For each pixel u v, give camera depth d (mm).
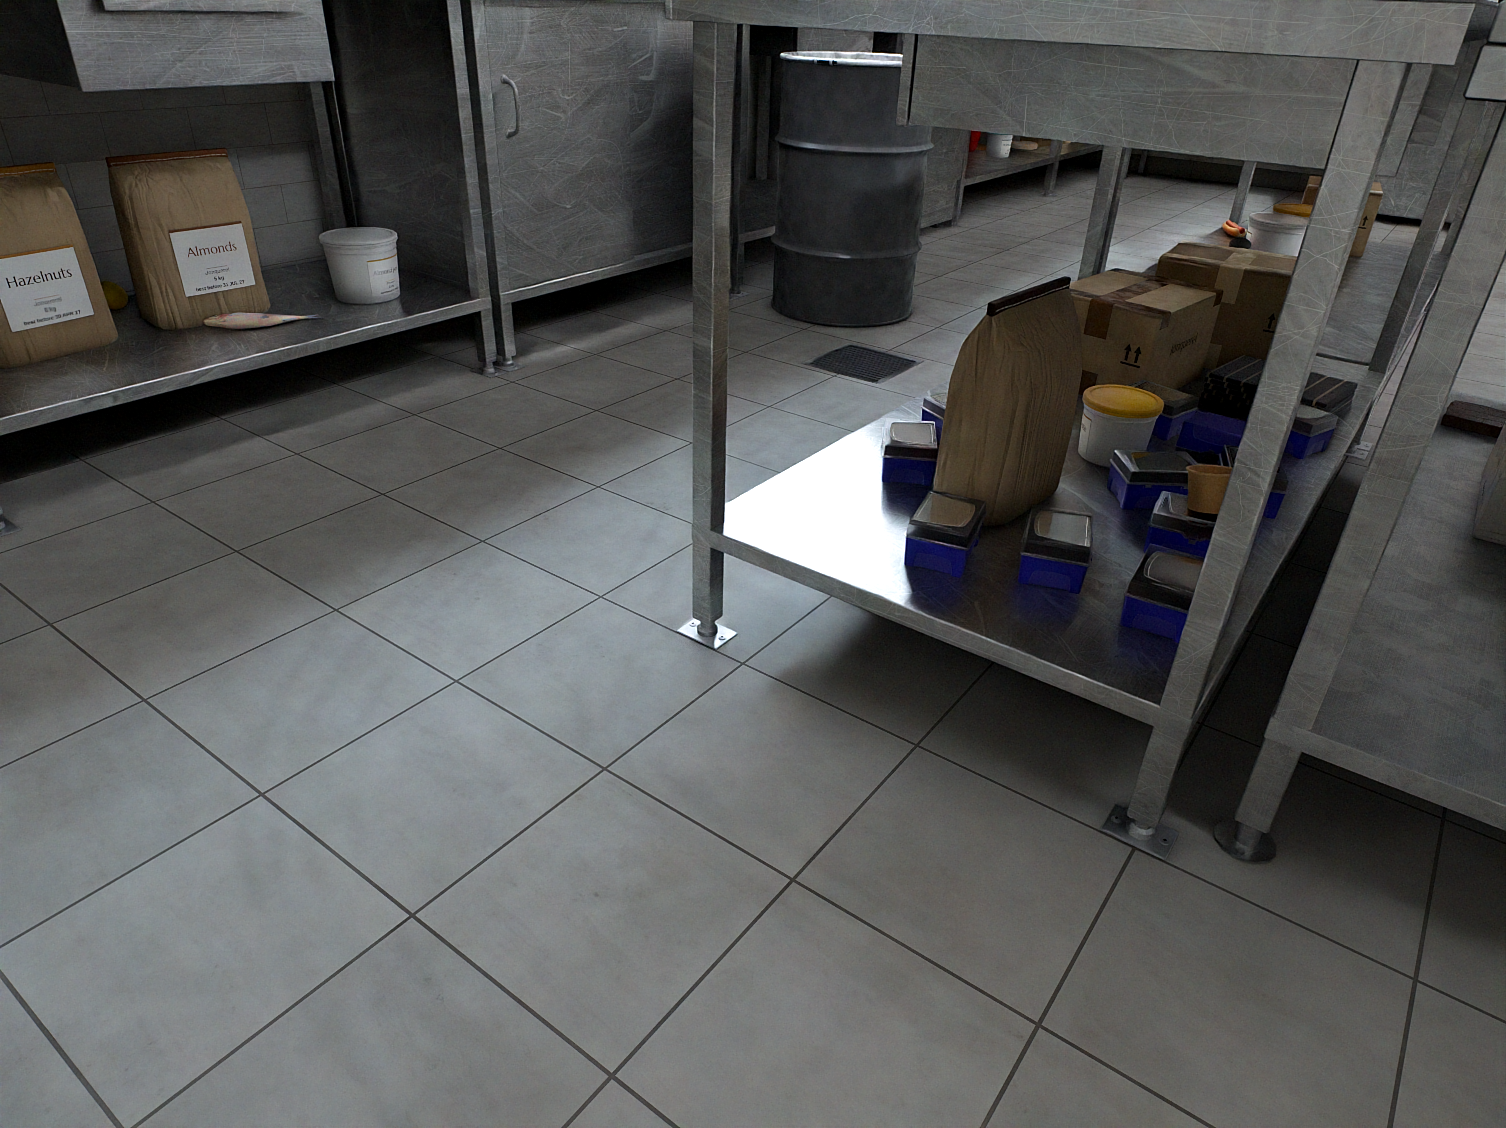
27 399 1786
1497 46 757
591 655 1498
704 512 1431
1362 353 2301
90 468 2001
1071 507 1543
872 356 2797
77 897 1076
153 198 2044
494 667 1463
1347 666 1191
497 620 1572
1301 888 1145
